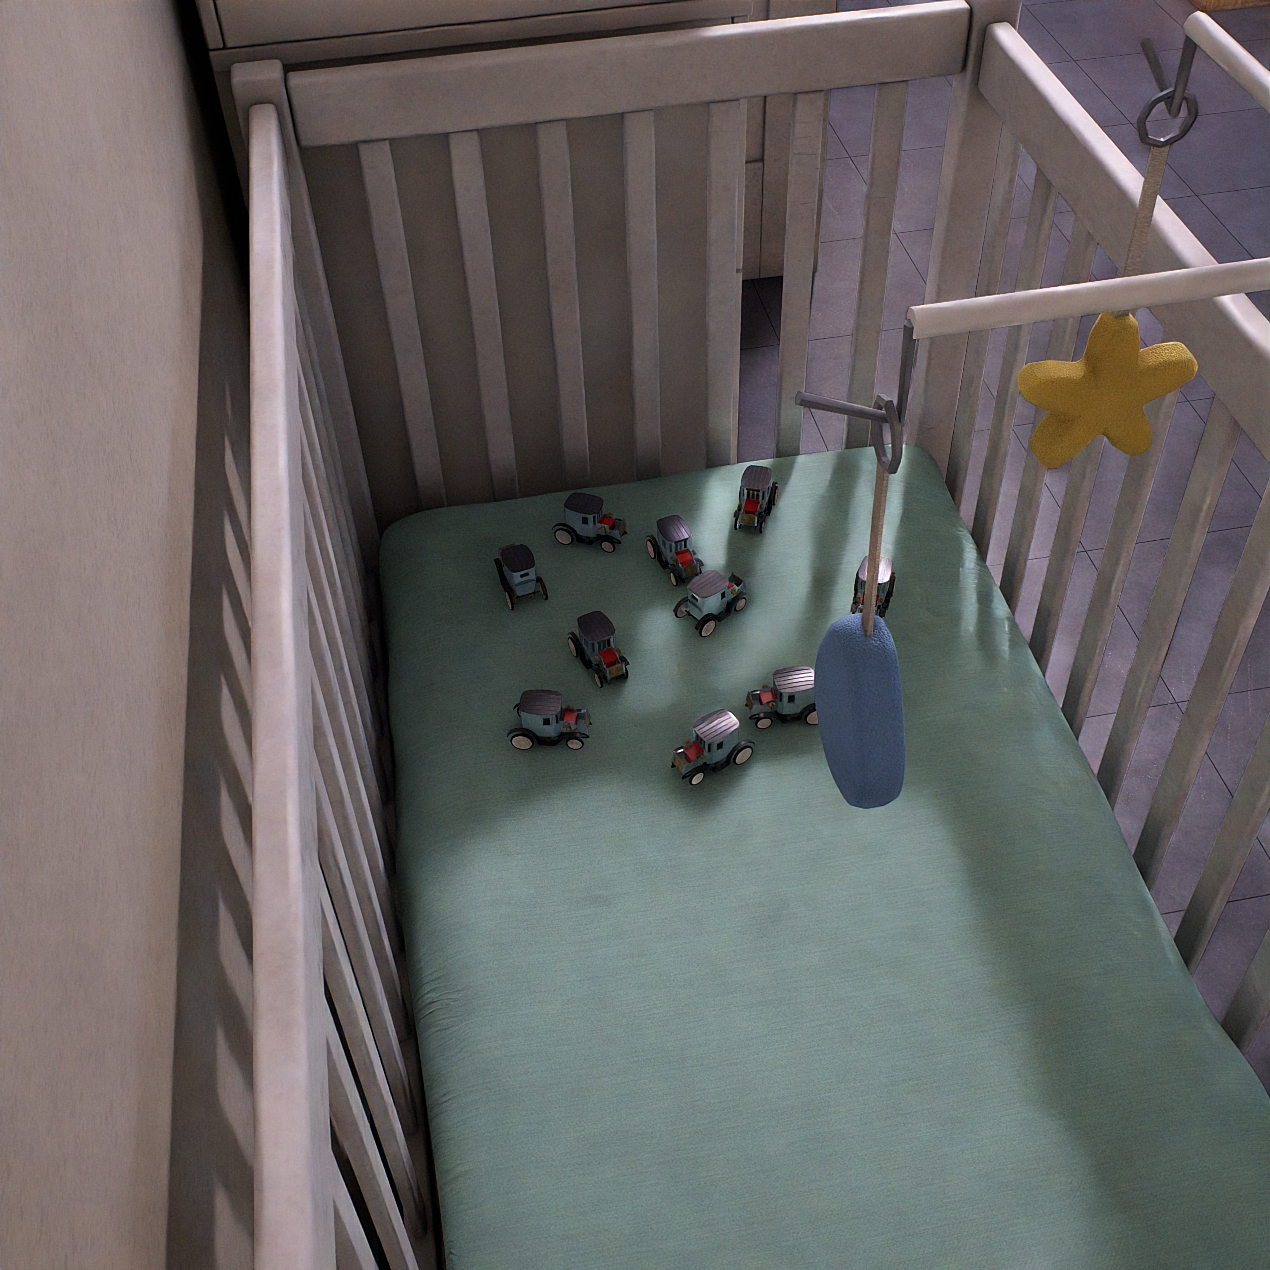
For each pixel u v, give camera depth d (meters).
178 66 1.256
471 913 1.221
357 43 1.323
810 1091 1.107
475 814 1.294
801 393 0.370
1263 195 2.854
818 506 1.574
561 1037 1.142
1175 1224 1.029
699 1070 1.121
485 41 1.343
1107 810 1.308
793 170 1.440
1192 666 1.997
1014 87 1.313
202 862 0.852
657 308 1.526
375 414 1.620
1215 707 1.143
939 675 1.398
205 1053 0.785
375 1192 0.889
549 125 1.360
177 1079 0.716
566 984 1.175
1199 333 1.063
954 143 1.448
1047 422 0.590
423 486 1.631
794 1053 1.129
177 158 1.171
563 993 1.169
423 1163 1.191
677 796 1.306
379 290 1.513
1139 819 1.820
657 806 1.299
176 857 0.787
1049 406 0.571
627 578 1.504
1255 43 3.318
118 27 0.997
